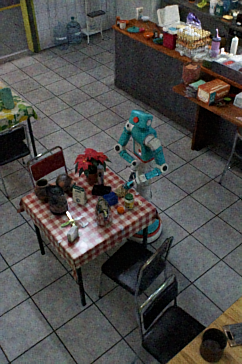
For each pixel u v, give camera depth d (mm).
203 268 3490
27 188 4310
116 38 5462
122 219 2947
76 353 2937
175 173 4462
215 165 4558
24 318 3155
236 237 3749
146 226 3080
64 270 3495
